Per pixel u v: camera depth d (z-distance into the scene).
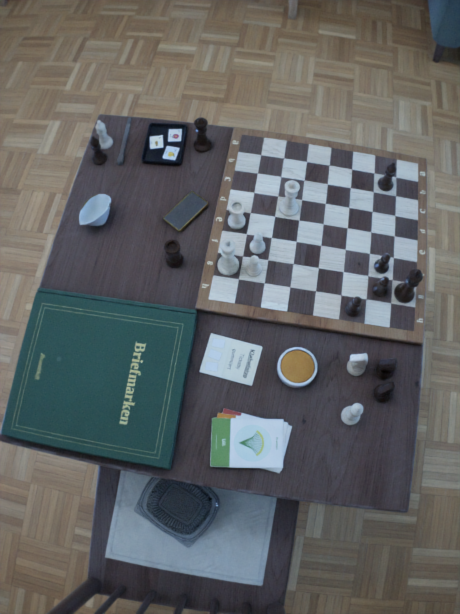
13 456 1.572
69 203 1.072
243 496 1.107
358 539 1.489
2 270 1.793
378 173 1.080
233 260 0.975
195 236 1.044
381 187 1.061
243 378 0.945
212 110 2.028
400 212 1.048
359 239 1.026
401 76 2.108
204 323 0.982
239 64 2.119
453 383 1.653
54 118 2.027
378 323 0.967
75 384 0.915
